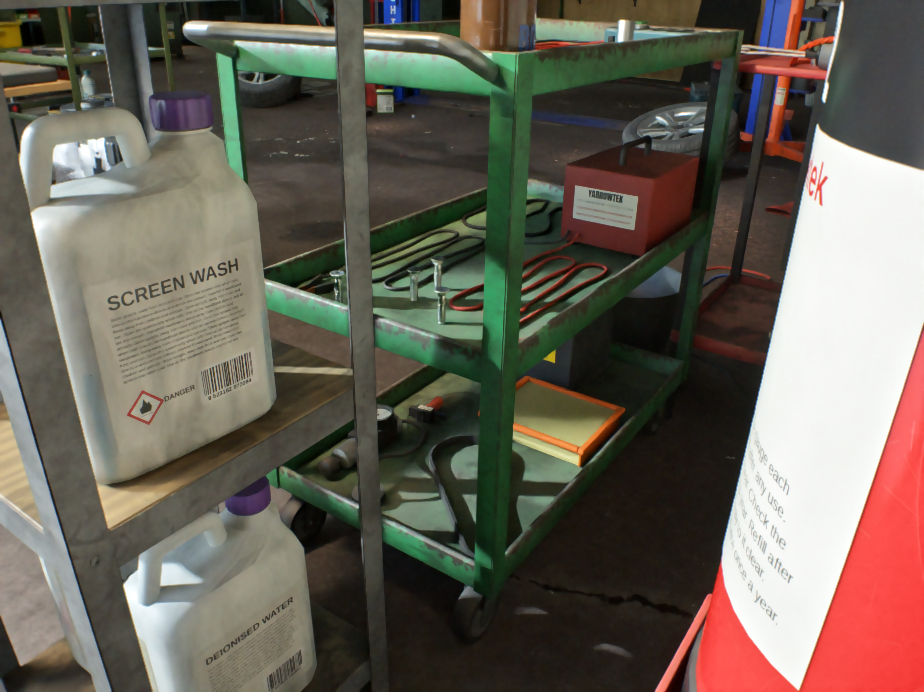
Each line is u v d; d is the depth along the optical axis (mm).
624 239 1305
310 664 922
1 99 425
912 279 168
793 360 214
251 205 648
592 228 1333
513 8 749
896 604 191
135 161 596
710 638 281
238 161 1014
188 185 600
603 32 1446
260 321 687
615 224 1304
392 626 1158
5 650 925
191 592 758
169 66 3549
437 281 1160
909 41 160
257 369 699
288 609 852
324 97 6284
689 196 1418
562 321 990
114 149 783
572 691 1054
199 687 772
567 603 1207
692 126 3819
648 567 1285
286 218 3101
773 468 227
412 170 3907
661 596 1223
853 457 192
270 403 732
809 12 4295
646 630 1157
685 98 6679
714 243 2905
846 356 190
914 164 163
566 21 1481
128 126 580
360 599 1208
